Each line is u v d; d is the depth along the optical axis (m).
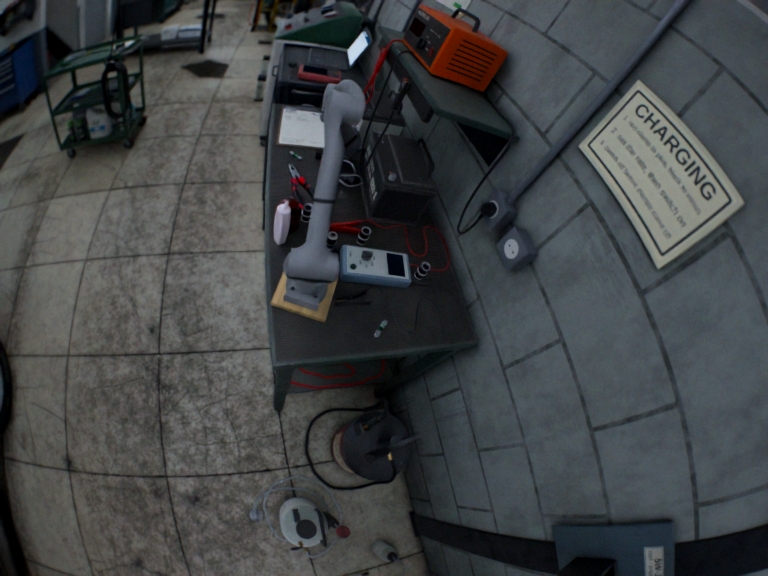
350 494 1.316
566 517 0.593
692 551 0.258
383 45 0.858
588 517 0.534
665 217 0.402
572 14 0.455
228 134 2.068
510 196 0.753
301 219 0.877
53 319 1.016
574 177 0.591
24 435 0.674
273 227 0.835
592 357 0.582
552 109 0.606
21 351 0.831
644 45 0.321
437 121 1.062
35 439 0.713
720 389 0.311
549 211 0.671
